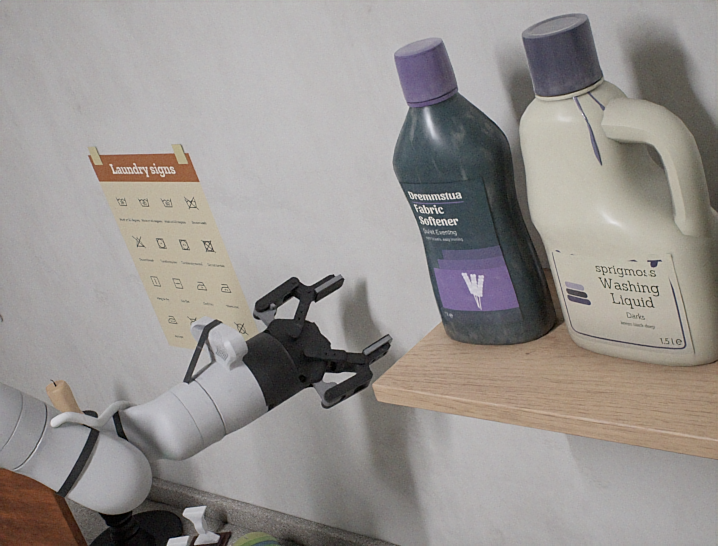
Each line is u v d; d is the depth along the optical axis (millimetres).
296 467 1651
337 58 1202
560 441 1281
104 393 1906
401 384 1048
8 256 1876
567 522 1343
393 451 1486
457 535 1490
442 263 1044
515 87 1079
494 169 980
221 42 1300
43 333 1935
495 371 1018
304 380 1249
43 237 1773
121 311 1738
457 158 976
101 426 1135
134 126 1483
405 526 1554
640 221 896
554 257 973
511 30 1050
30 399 1106
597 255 931
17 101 1626
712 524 1201
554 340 1033
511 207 1005
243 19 1260
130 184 1552
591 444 1253
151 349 1739
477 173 979
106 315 1773
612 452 1239
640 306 927
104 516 1791
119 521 1797
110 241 1658
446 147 976
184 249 1550
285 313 1482
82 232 1694
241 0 1247
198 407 1187
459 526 1478
